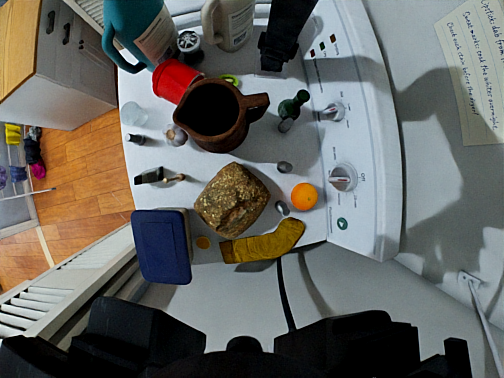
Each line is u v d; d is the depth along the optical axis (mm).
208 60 401
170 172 433
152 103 405
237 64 408
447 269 256
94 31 838
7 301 210
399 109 356
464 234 220
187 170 435
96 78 927
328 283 442
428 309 238
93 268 442
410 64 277
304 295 420
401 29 257
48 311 224
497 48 101
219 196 368
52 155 1189
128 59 379
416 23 215
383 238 312
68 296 273
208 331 343
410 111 323
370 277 411
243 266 622
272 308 396
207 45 394
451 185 249
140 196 434
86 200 1283
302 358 61
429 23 189
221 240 465
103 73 1006
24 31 378
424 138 302
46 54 486
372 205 330
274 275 537
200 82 247
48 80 540
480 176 183
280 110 406
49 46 494
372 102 277
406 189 387
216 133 419
